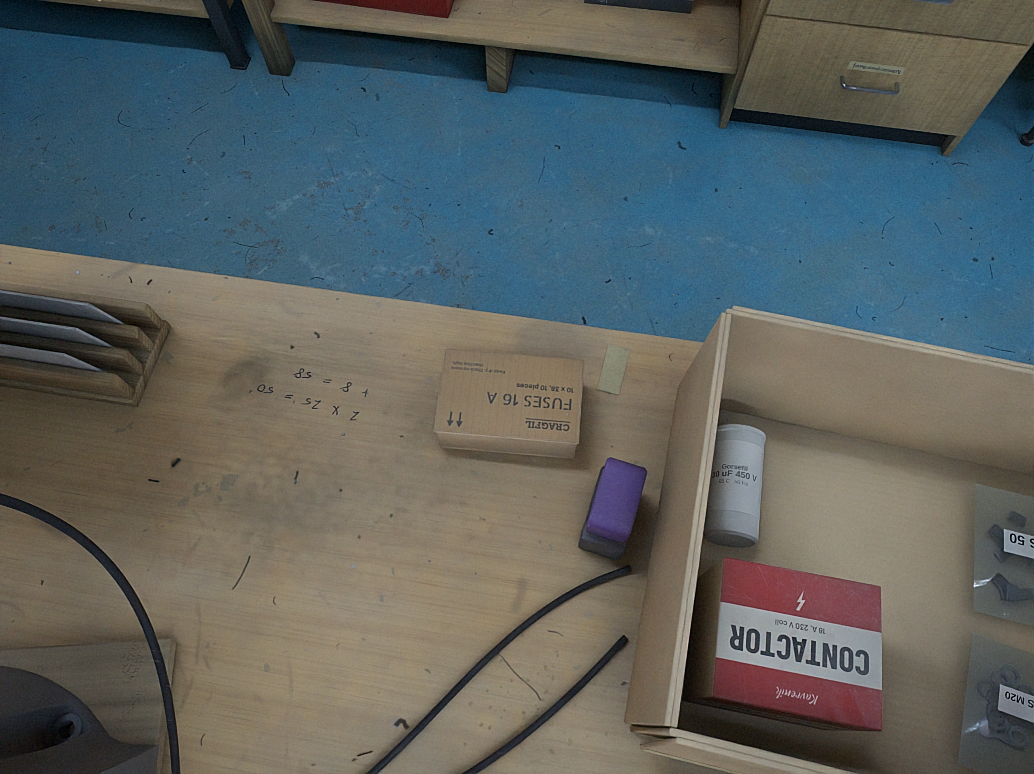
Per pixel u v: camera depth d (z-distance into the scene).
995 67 1.545
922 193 1.760
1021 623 0.535
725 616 0.452
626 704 0.517
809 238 1.704
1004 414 0.510
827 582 0.460
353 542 0.566
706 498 0.426
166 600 0.547
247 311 0.653
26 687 0.485
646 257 1.682
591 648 0.532
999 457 0.569
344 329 0.645
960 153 1.813
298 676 0.525
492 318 0.649
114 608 0.545
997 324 1.607
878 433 0.580
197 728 0.510
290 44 1.978
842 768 0.495
